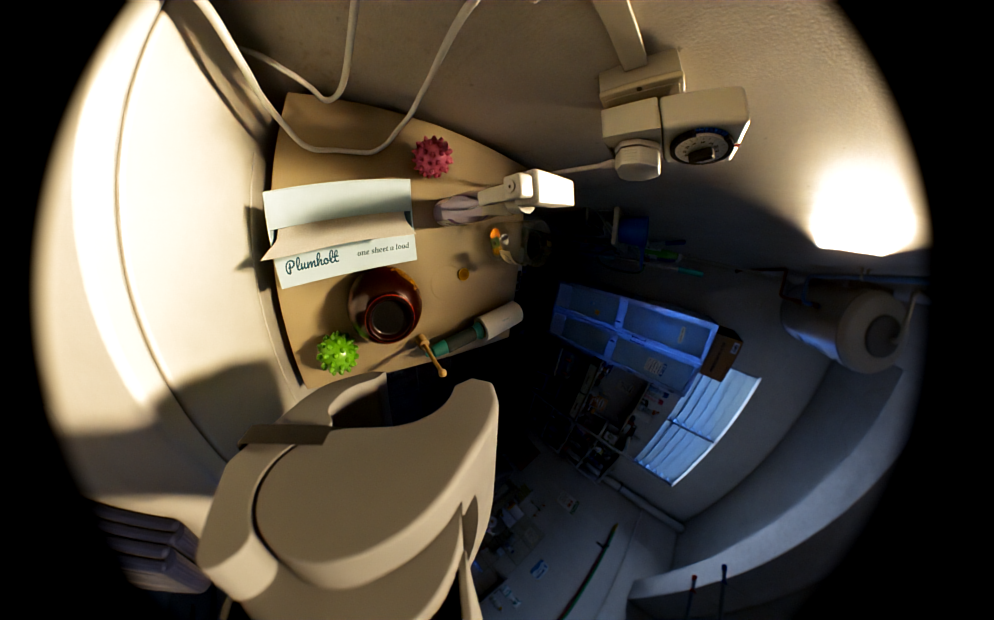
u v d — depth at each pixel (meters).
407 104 0.183
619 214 0.525
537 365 2.383
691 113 0.060
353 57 0.089
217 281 0.069
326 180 0.163
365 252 0.175
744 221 0.215
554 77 0.125
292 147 0.122
